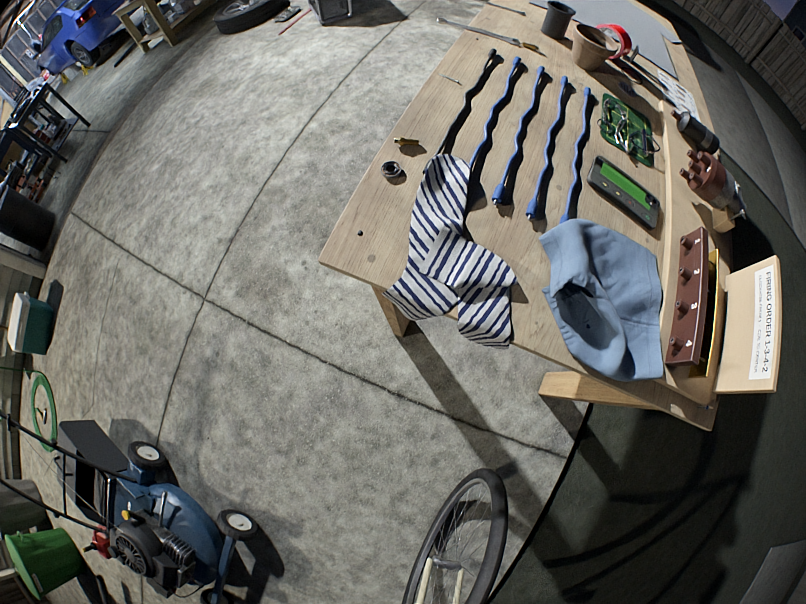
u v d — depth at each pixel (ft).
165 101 5.085
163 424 3.820
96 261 4.348
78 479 2.907
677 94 1.745
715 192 1.184
